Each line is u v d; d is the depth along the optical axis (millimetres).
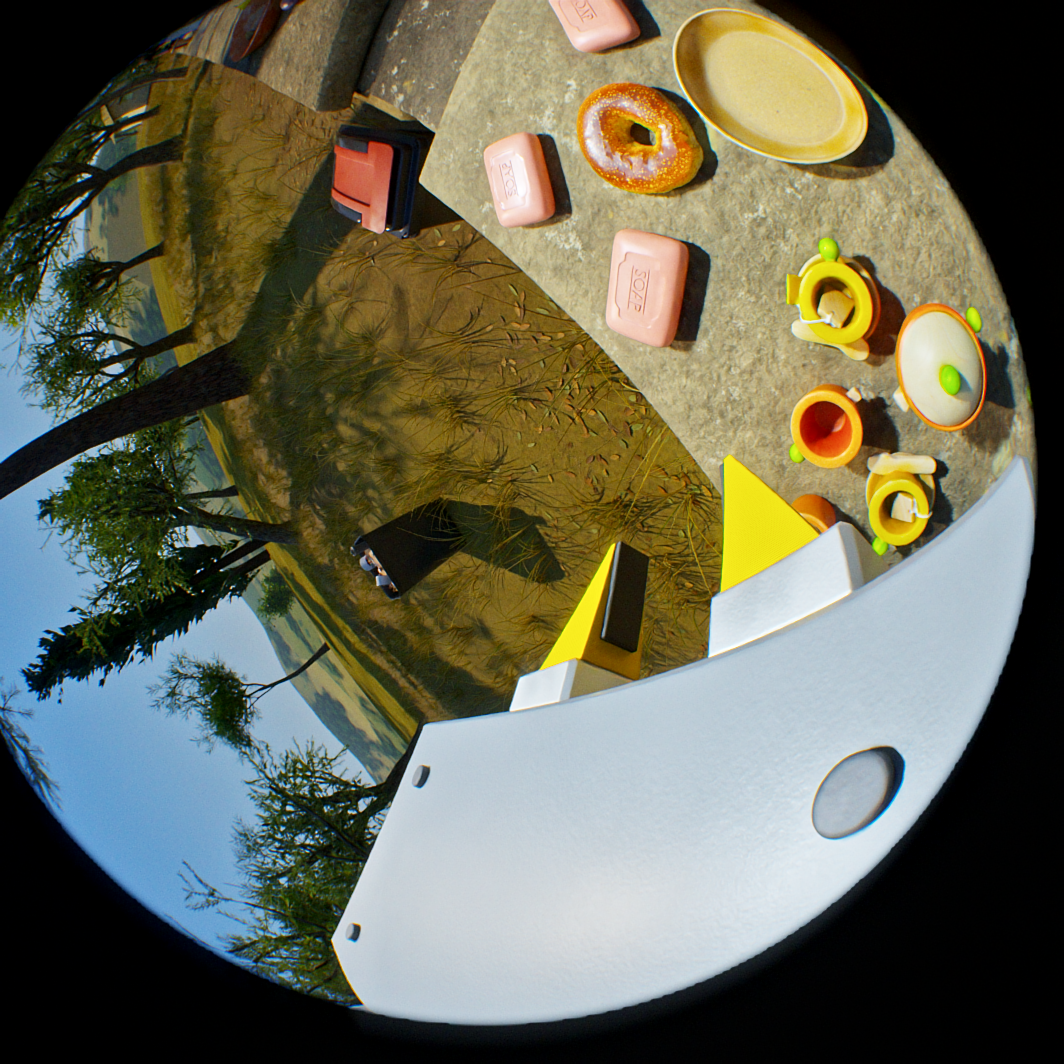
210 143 2821
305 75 460
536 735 54
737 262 253
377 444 2595
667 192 261
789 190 191
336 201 961
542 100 278
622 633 89
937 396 126
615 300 324
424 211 911
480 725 73
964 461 159
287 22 389
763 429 301
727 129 184
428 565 2276
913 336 132
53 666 7120
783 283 234
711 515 1182
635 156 241
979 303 99
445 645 3640
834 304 192
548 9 199
